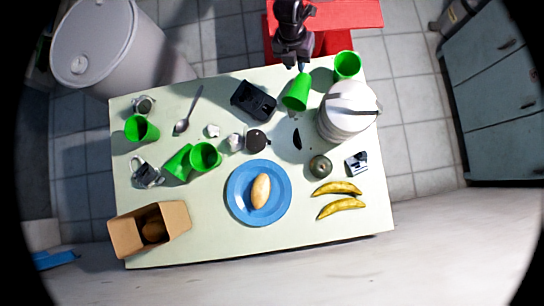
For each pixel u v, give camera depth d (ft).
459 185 4.828
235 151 2.534
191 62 5.235
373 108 1.882
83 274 2.549
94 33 2.797
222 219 2.473
